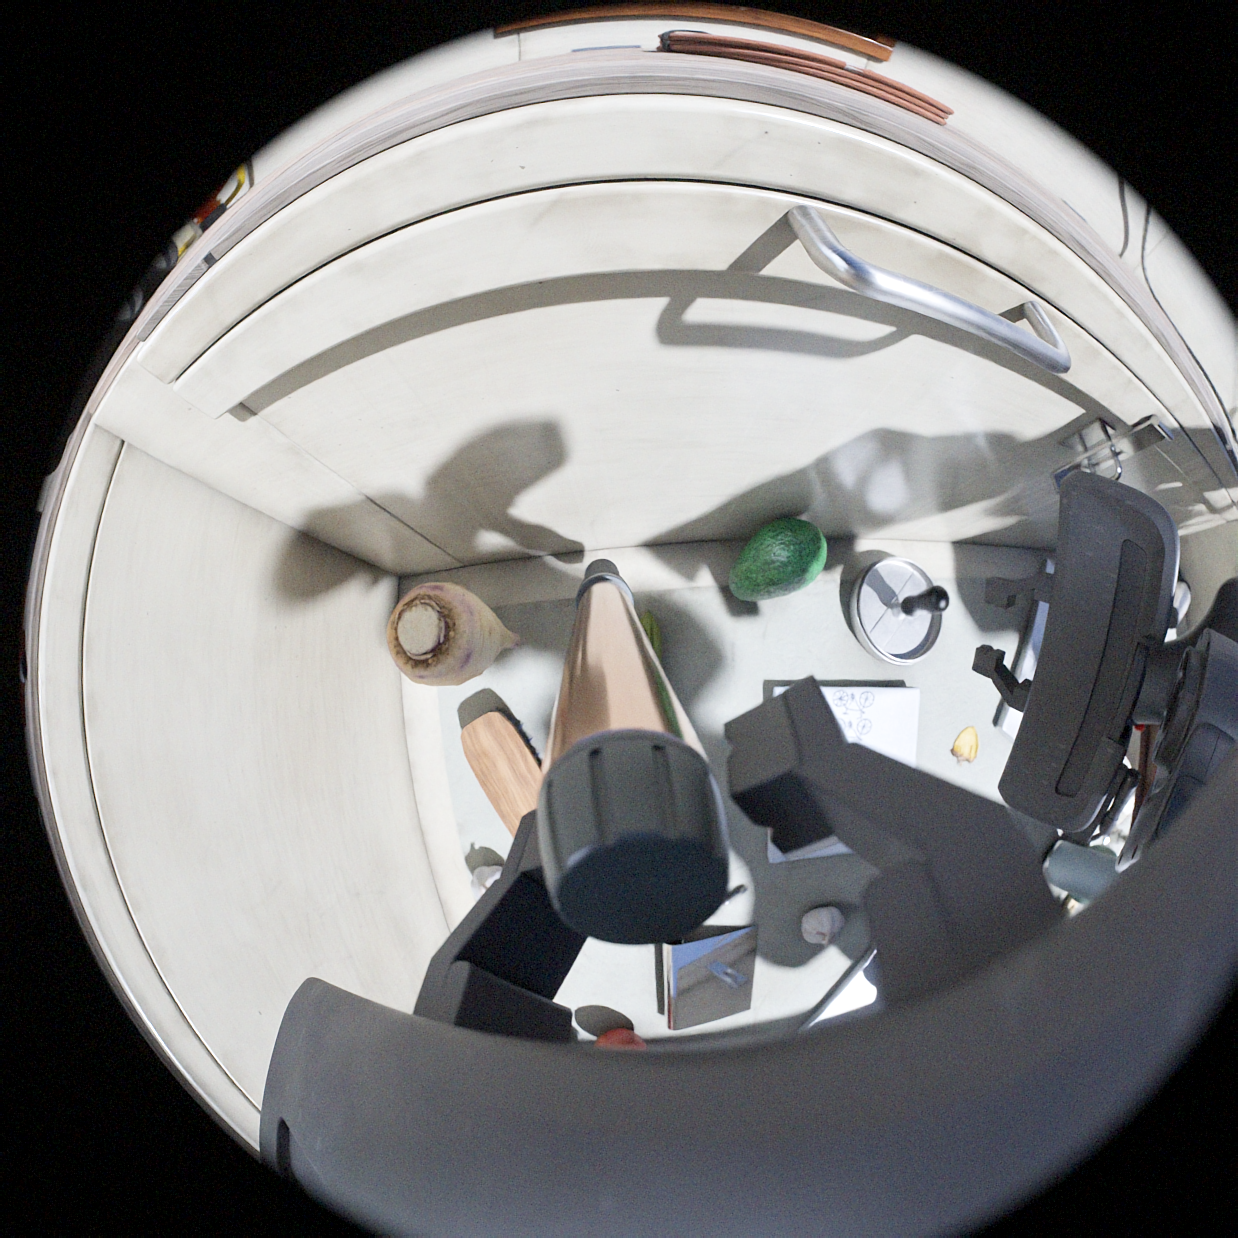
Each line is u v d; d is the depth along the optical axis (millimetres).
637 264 88
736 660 437
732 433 230
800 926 425
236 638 169
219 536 146
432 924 361
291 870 184
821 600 449
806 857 422
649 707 59
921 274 80
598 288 111
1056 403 147
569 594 429
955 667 459
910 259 75
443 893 396
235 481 139
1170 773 83
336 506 222
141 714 79
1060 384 129
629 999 403
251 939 117
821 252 63
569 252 79
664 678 81
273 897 155
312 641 259
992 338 71
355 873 261
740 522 392
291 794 208
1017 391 150
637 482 288
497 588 423
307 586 252
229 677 161
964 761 449
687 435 230
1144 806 103
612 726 52
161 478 81
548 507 311
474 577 422
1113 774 126
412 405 152
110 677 56
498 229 63
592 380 168
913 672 453
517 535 360
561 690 77
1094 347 76
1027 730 180
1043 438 191
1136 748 469
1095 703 139
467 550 375
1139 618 107
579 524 357
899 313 118
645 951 410
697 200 63
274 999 107
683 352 154
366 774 317
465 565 423
